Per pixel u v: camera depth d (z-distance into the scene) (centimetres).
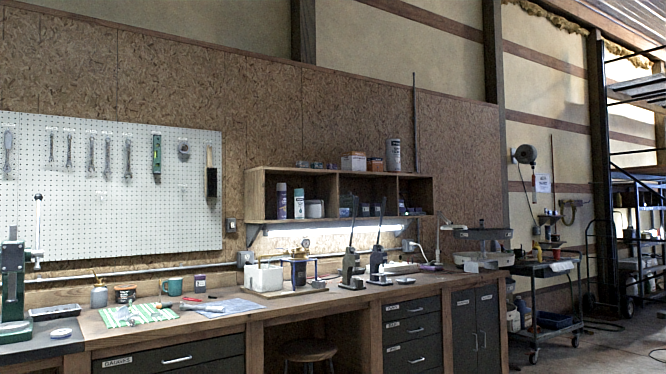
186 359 176.9
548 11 541.8
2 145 204.7
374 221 312.0
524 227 490.2
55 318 190.4
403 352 252.1
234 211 273.4
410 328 256.4
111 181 230.9
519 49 503.7
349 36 355.9
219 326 186.7
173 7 273.2
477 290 295.2
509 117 484.3
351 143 331.5
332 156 320.3
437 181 386.2
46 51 219.5
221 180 266.5
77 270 222.0
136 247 236.2
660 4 602.1
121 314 188.6
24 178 208.9
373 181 341.0
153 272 243.4
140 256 239.9
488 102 457.6
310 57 315.0
